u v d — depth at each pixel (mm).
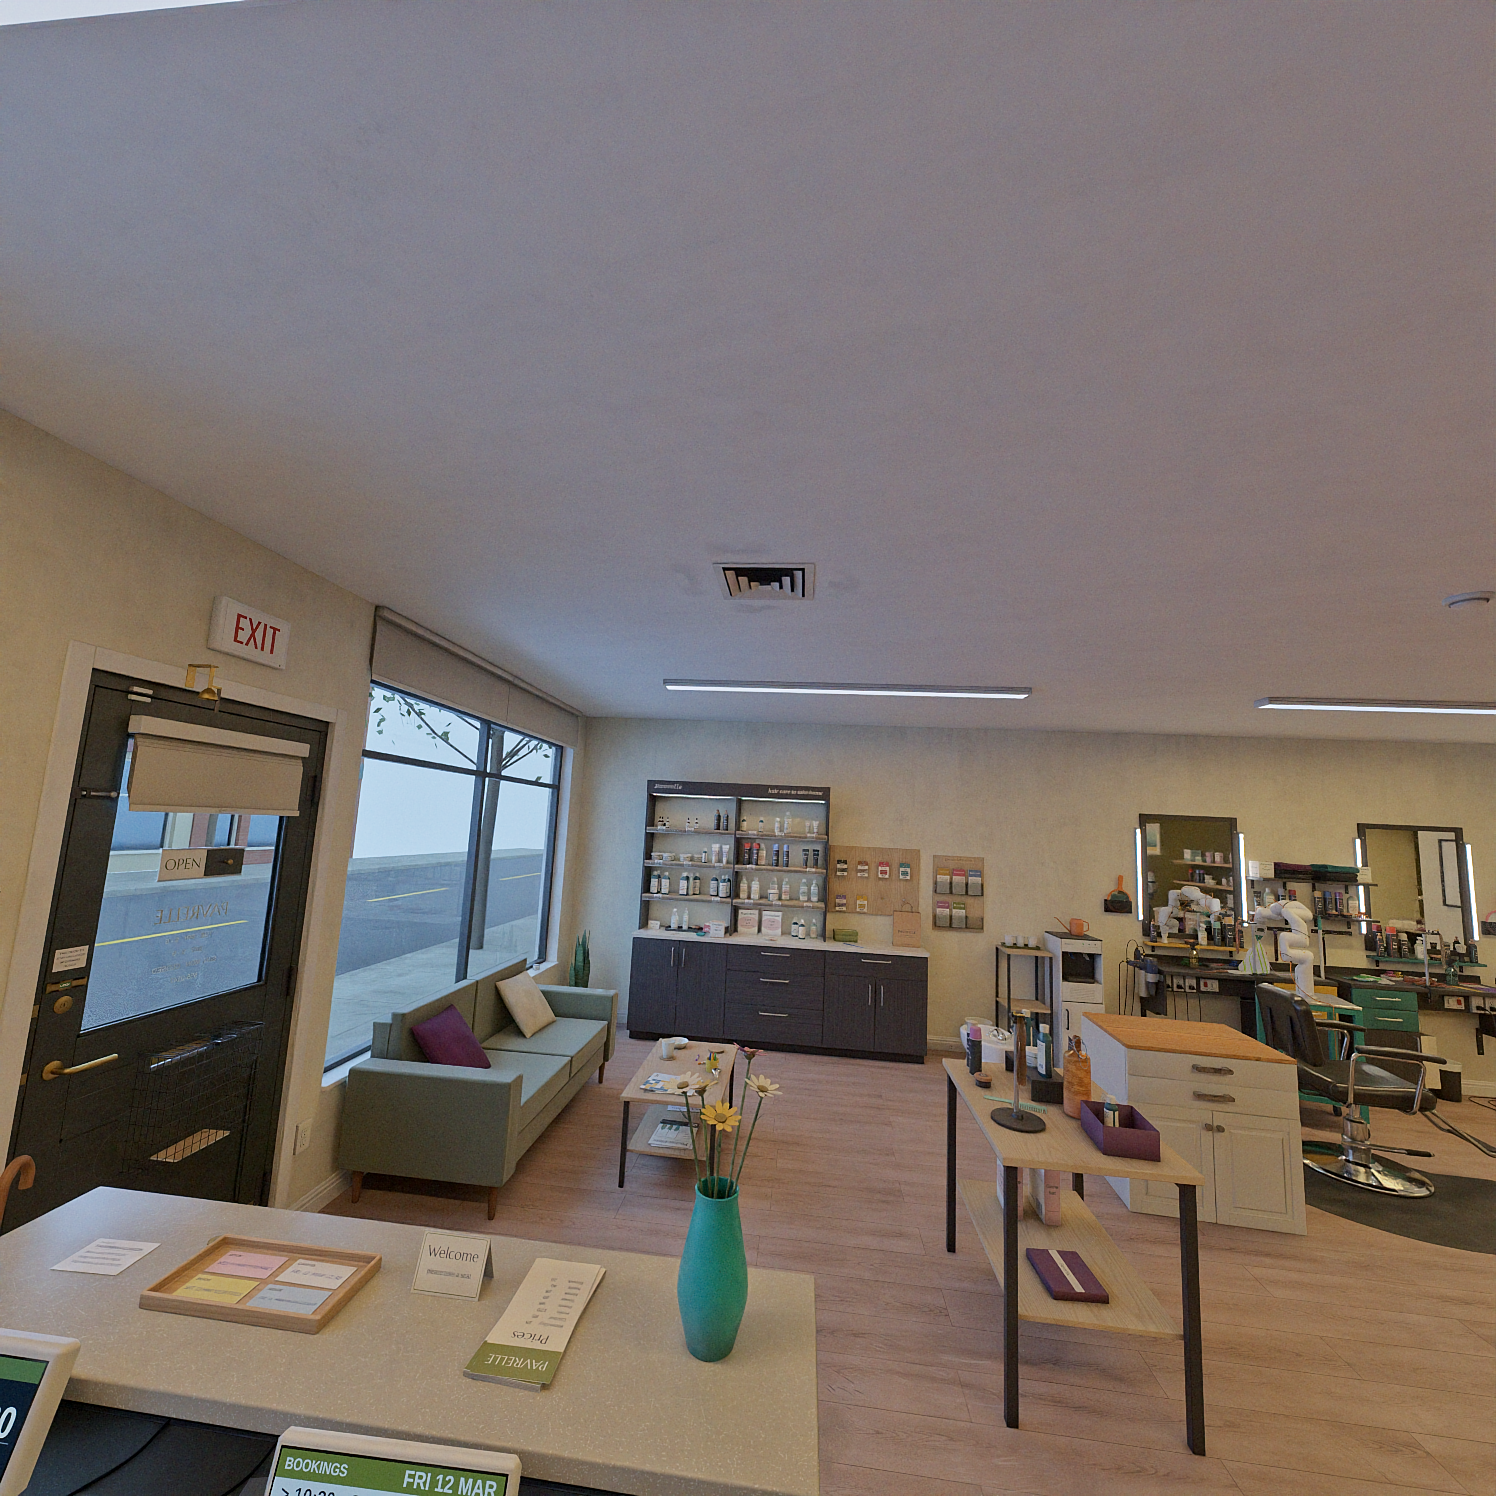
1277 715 4583
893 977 5108
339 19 805
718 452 1698
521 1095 2976
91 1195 1096
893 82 844
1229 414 1452
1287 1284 2683
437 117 913
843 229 1053
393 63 850
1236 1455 1912
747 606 2868
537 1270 954
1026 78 832
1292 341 1237
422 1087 2899
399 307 1262
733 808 5871
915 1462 1842
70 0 761
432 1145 2859
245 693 2390
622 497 1958
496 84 868
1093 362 1316
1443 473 1633
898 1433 1929
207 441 1765
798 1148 3627
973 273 1123
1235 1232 3032
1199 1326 1946
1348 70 807
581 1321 873
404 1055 3107
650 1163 3389
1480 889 5166
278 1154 2638
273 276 1202
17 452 1695
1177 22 768
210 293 1250
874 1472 1807
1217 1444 1944
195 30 824
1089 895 5469
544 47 824
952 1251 2782
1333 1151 3794
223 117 927
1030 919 5495
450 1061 3153
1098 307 1181
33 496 1733
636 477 1841
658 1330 864
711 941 5283
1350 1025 3995
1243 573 2277
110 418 1680
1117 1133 2088
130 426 1712
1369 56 792
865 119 889
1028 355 1306
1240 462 1629
